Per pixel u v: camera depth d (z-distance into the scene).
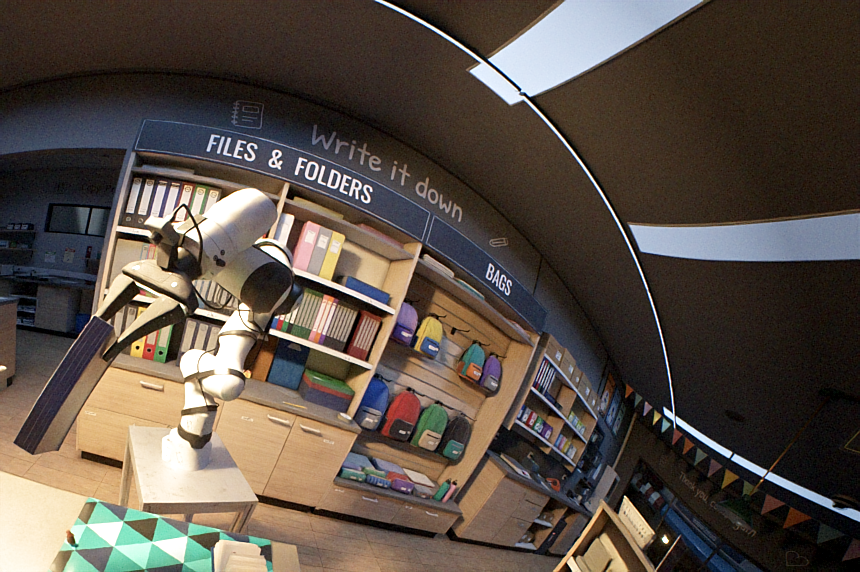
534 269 1.427
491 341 1.832
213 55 0.849
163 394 1.830
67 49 0.646
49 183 3.765
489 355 1.890
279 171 1.255
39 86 1.019
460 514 2.158
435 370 2.033
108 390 1.835
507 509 2.143
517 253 1.414
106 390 1.836
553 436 1.976
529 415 1.963
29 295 4.491
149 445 1.149
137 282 0.403
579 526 2.220
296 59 0.741
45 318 4.507
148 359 1.909
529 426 1.985
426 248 1.396
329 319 1.741
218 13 0.396
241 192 0.376
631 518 0.362
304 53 0.657
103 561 0.512
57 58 0.732
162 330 1.810
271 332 1.753
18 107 1.116
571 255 0.949
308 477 2.066
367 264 1.730
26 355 3.665
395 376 2.099
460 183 1.258
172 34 0.620
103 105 1.222
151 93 1.183
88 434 2.002
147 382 1.797
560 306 1.500
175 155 1.240
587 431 1.882
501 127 0.429
